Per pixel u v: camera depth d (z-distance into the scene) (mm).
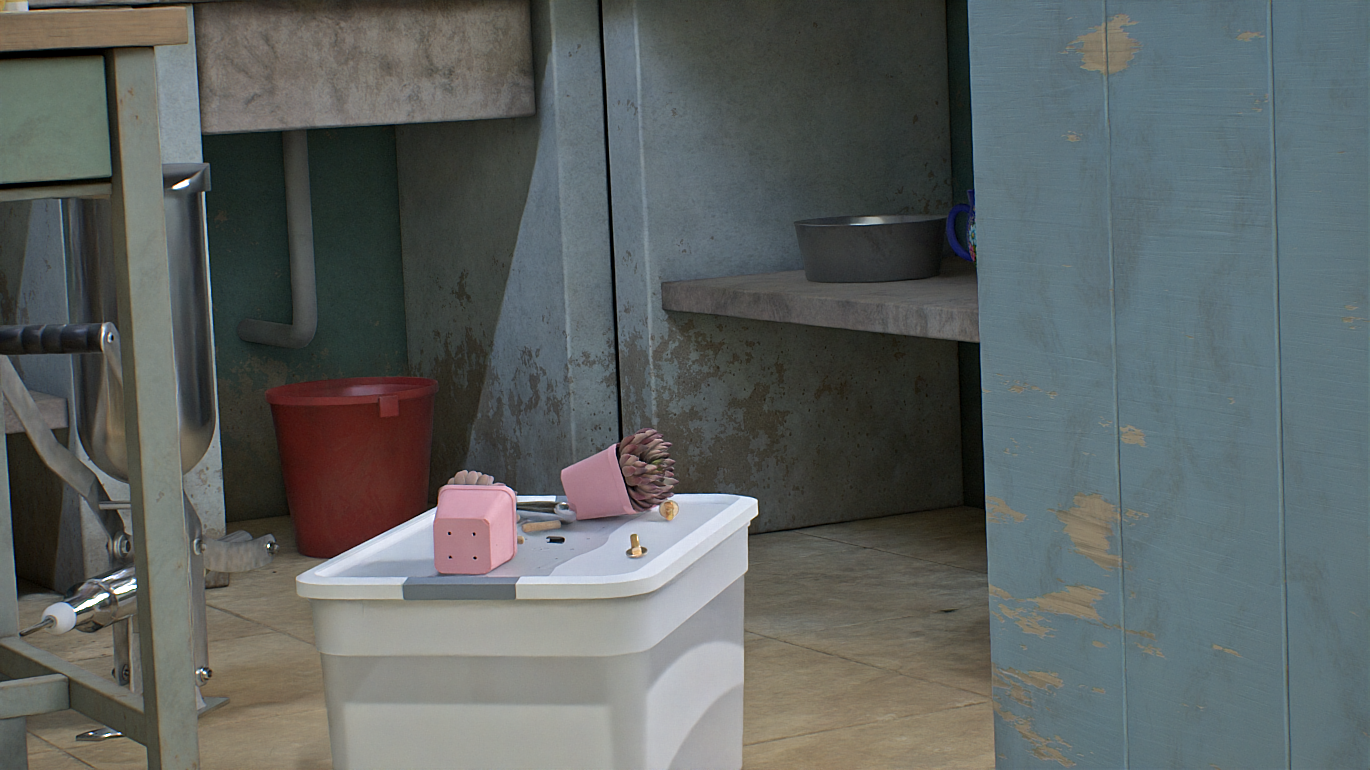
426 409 4428
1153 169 1620
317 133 4841
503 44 4392
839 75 4463
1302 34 1478
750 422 4430
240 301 4797
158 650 2538
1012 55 1756
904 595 3914
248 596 4129
